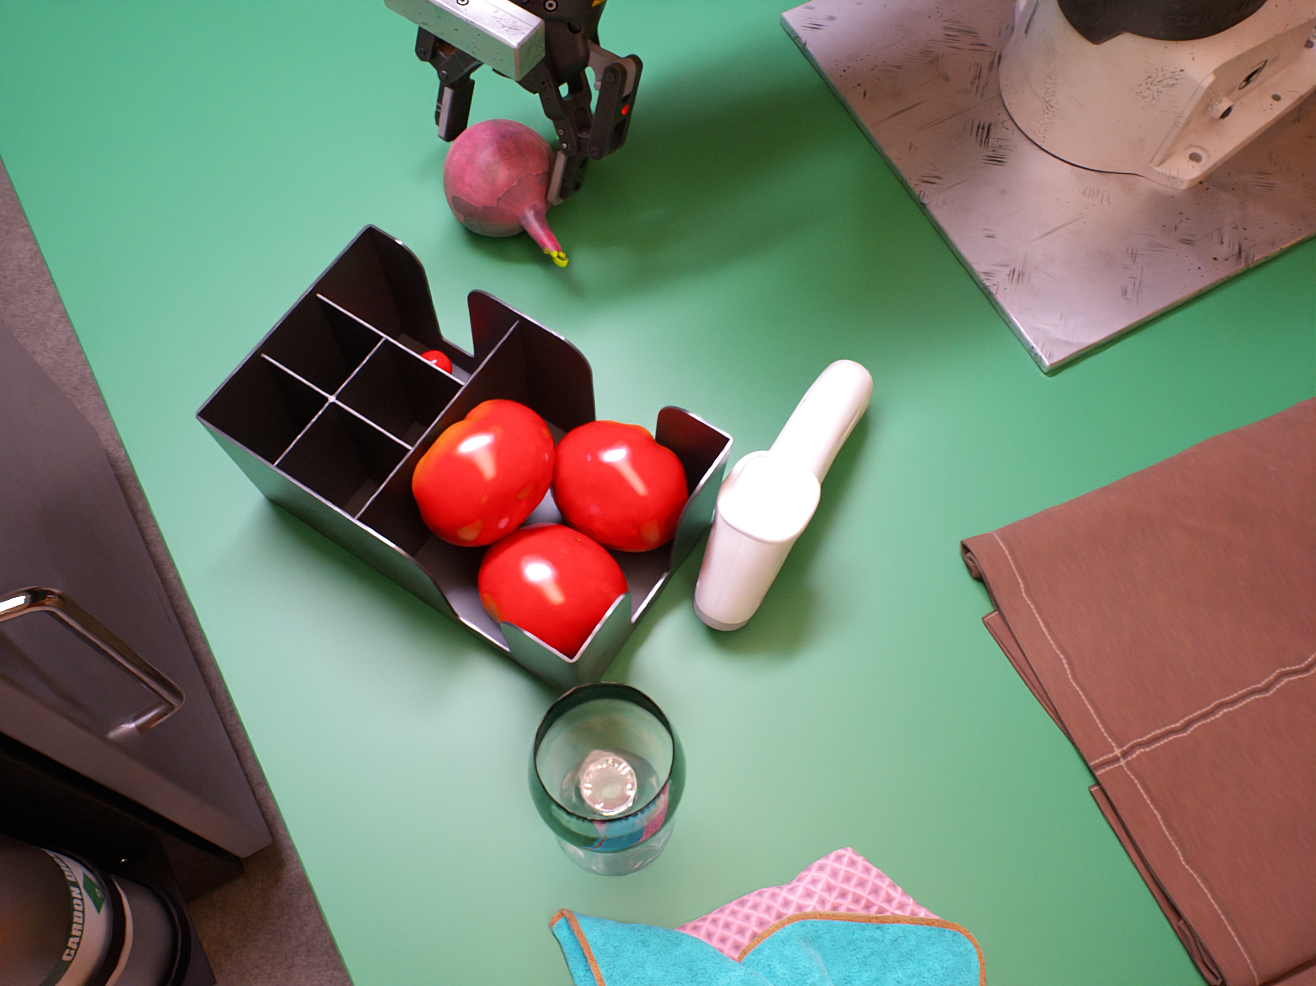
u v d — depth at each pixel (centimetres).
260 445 74.1
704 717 72.2
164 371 80.6
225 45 91.0
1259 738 70.5
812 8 91.4
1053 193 85.2
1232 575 74.0
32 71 89.9
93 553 133.2
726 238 84.8
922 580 75.5
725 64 90.6
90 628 95.7
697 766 71.1
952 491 77.7
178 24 91.7
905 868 69.0
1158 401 80.2
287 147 87.5
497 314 71.7
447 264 83.9
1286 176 85.9
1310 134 87.3
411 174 86.7
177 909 124.9
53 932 97.8
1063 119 84.4
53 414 148.9
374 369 71.0
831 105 89.2
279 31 91.5
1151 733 70.9
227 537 76.3
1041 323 81.3
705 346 81.6
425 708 72.3
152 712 114.9
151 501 77.2
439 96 81.2
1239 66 81.2
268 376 71.4
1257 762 69.8
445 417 68.9
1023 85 86.0
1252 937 65.8
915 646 73.9
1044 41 83.0
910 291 83.3
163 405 79.7
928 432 79.3
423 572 65.5
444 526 67.0
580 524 71.5
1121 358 81.4
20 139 87.6
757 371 80.9
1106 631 73.4
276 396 73.0
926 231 85.1
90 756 104.9
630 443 69.4
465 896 68.3
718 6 92.6
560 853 69.2
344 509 76.7
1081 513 75.0
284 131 88.0
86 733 101.1
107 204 85.6
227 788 139.8
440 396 72.7
